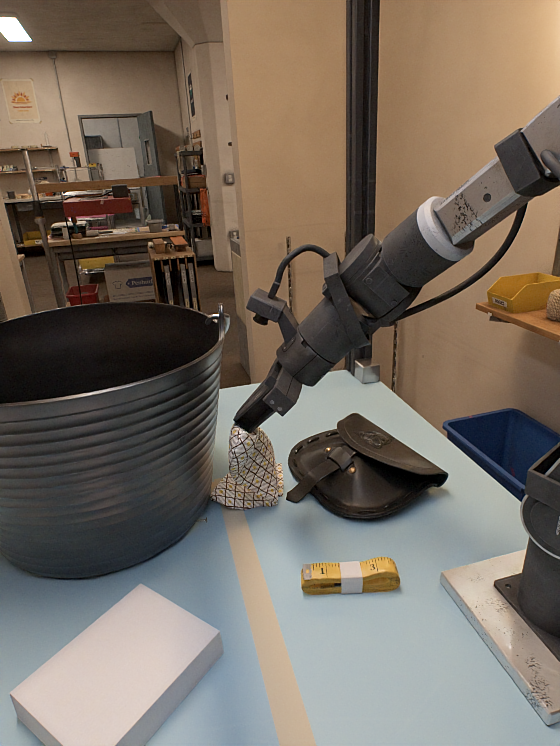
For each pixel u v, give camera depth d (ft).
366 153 2.797
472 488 2.141
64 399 1.375
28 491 1.525
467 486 2.155
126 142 38.606
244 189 8.194
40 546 1.664
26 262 25.595
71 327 2.320
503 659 1.387
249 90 7.685
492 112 5.152
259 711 1.320
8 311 7.863
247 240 8.509
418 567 1.749
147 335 2.350
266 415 1.814
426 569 1.739
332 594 1.660
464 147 5.652
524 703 1.305
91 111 27.133
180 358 2.297
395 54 6.694
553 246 4.670
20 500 1.548
